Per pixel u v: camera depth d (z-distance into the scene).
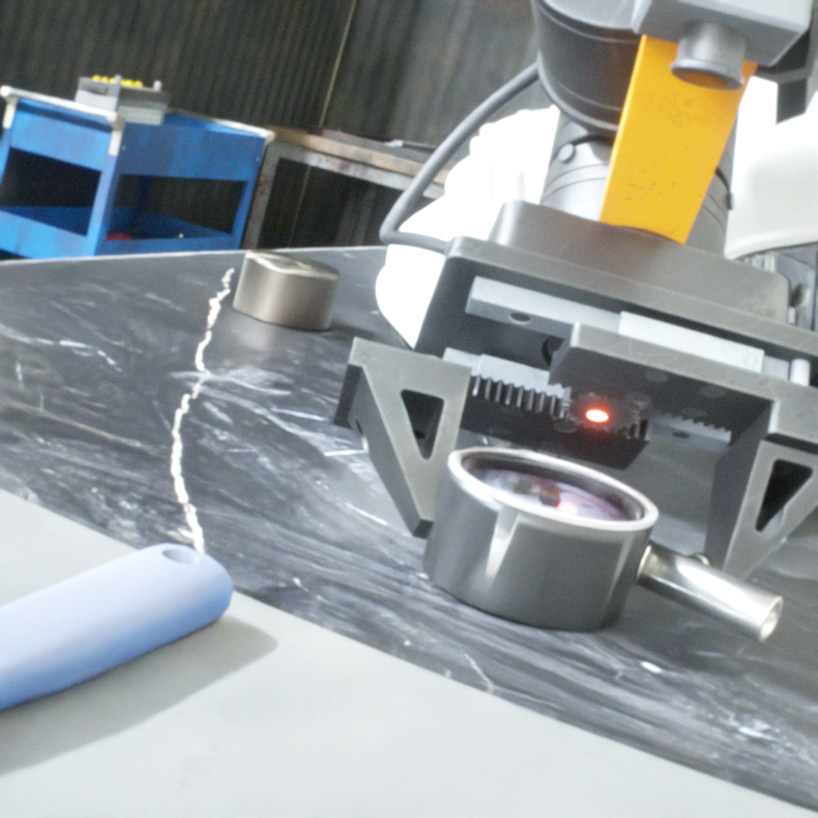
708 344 0.348
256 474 0.389
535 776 0.252
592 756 0.267
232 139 3.497
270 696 0.258
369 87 4.956
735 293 0.357
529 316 0.352
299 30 4.599
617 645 0.327
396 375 0.356
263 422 0.446
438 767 0.247
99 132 3.046
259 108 4.539
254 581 0.310
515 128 0.515
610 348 0.340
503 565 0.323
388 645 0.293
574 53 0.346
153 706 0.241
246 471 0.390
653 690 0.304
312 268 0.618
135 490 0.349
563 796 0.247
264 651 0.278
